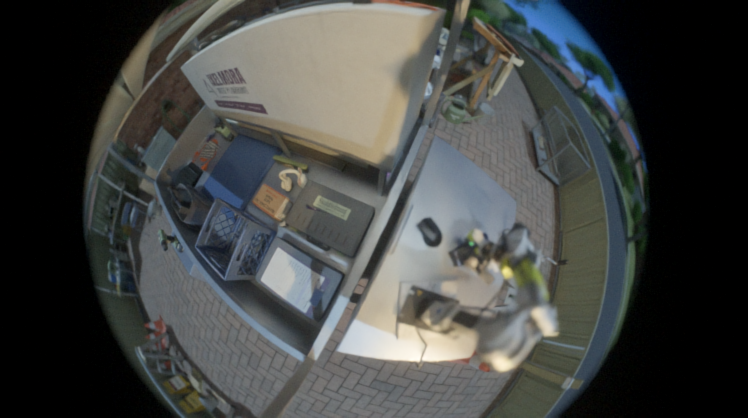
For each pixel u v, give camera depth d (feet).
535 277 0.558
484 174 2.056
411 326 1.440
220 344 3.497
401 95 1.182
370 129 1.736
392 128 1.582
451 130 6.180
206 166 3.672
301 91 1.547
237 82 1.628
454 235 1.800
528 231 1.008
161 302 3.569
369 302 1.595
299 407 2.875
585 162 2.983
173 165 3.255
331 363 3.645
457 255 1.591
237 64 1.273
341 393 3.237
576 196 3.936
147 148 3.283
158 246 4.562
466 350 1.347
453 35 1.133
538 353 2.679
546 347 2.465
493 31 2.440
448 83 7.473
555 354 1.813
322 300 2.396
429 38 0.894
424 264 1.709
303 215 2.842
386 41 0.787
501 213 1.872
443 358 1.340
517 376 2.764
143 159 3.104
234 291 2.059
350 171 3.524
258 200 2.960
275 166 3.616
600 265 1.696
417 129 2.897
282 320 2.182
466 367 3.376
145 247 4.447
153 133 3.567
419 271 1.687
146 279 3.792
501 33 14.778
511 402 1.793
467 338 1.401
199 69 1.361
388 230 4.919
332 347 3.830
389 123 1.537
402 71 0.974
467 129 6.242
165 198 2.591
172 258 4.444
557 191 5.328
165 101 3.253
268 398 2.879
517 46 9.716
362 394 3.244
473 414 2.340
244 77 1.504
